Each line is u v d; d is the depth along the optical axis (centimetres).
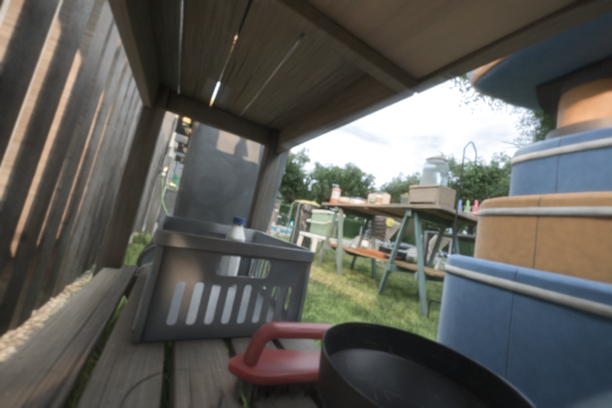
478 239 47.5
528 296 33.8
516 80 49.6
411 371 24.4
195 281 39.1
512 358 33.9
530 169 43.9
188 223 73.0
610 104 39.9
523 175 44.9
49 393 24.5
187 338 38.7
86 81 61.2
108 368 29.5
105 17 62.2
